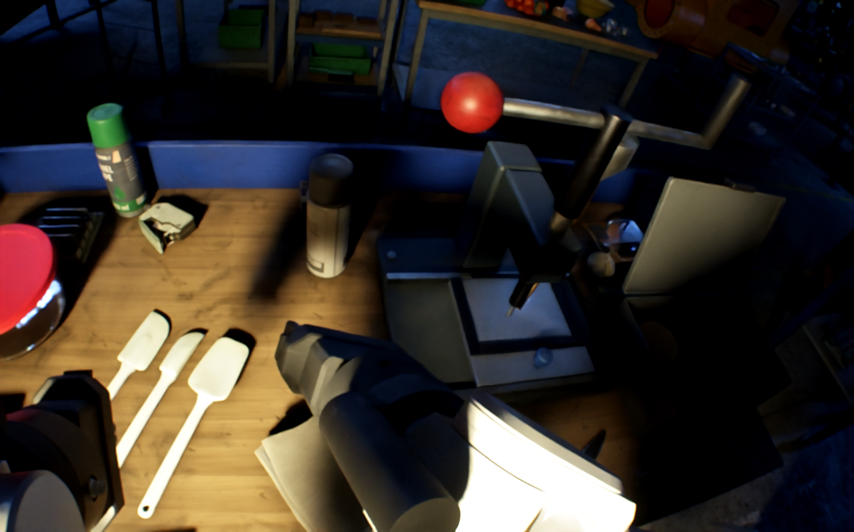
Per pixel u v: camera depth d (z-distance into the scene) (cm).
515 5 227.6
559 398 62.6
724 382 71.4
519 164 59.5
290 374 33.6
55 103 193.2
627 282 64.8
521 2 222.7
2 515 9.2
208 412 51.3
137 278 61.7
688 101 418.7
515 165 59.1
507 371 60.7
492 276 71.9
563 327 68.2
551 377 61.5
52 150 62.9
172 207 68.8
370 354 29.9
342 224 62.6
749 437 64.6
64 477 16.4
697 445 62.0
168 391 51.7
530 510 18.9
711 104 403.0
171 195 74.9
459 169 86.6
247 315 62.2
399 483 16.6
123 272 61.7
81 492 17.5
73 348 51.5
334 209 59.4
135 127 223.4
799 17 901.0
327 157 58.5
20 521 9.6
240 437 50.3
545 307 70.3
